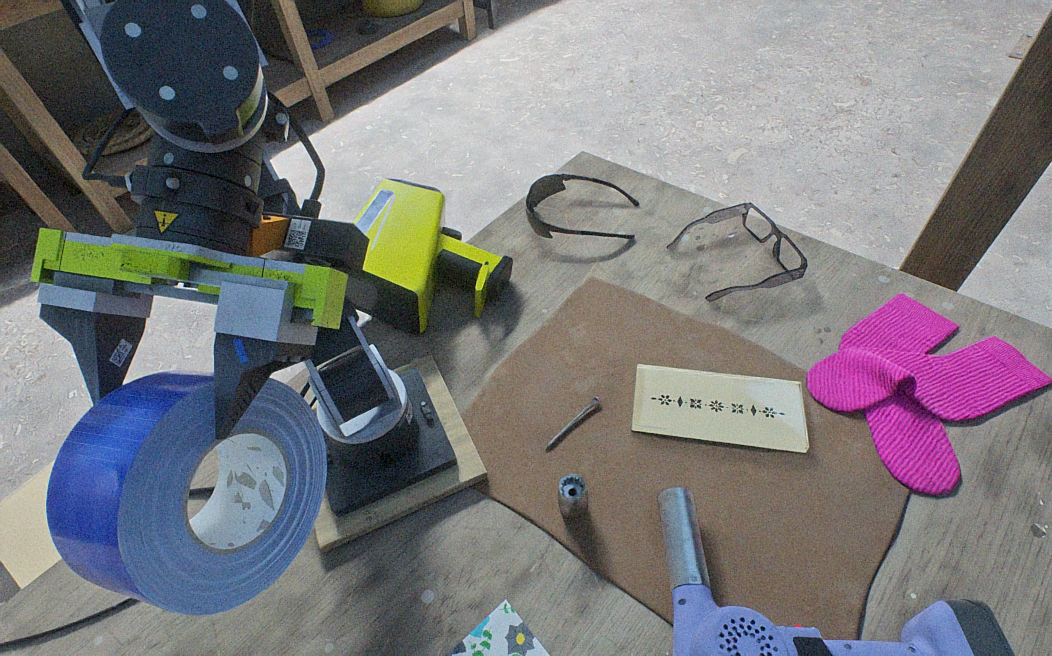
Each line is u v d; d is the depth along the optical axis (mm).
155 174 294
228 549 333
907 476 602
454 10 3109
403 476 621
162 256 298
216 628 565
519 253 884
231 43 259
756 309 774
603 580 565
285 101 2621
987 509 580
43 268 340
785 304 776
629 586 558
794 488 609
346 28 2960
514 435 677
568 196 967
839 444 637
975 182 898
